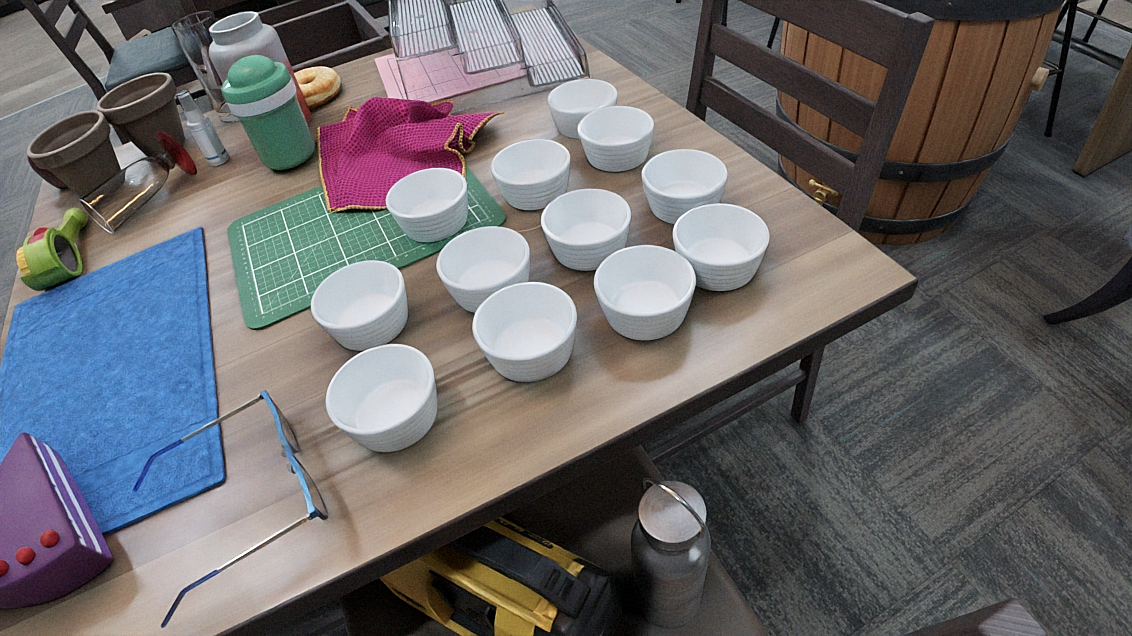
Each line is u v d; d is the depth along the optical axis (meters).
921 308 1.520
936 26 1.195
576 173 0.739
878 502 1.199
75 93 3.164
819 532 1.173
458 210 0.657
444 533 0.460
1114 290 1.188
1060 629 0.996
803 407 1.281
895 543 1.140
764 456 1.295
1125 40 2.430
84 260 0.736
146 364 0.592
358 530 0.458
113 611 0.427
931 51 1.231
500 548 0.535
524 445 0.495
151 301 0.657
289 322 0.617
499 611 0.548
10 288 1.987
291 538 0.458
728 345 0.542
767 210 0.660
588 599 0.536
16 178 2.561
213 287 0.668
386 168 0.771
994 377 1.361
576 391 0.525
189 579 0.441
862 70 1.332
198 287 0.664
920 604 1.061
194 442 0.522
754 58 0.975
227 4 1.578
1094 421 1.256
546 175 0.729
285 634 1.134
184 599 0.431
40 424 0.553
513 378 0.532
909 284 0.571
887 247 1.677
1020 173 1.848
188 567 0.448
